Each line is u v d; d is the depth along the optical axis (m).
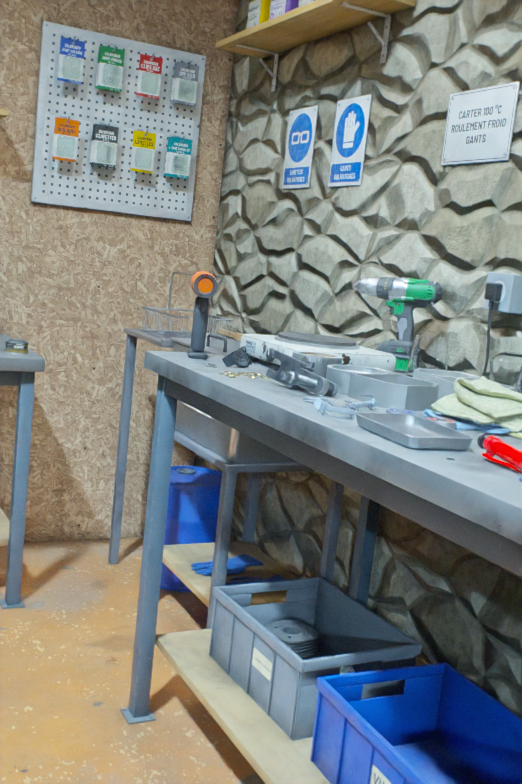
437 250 2.213
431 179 2.242
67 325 3.224
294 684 1.755
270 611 2.146
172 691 2.308
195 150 3.298
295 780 1.624
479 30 2.094
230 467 2.298
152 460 2.070
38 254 3.131
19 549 2.704
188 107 3.255
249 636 1.921
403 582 2.304
